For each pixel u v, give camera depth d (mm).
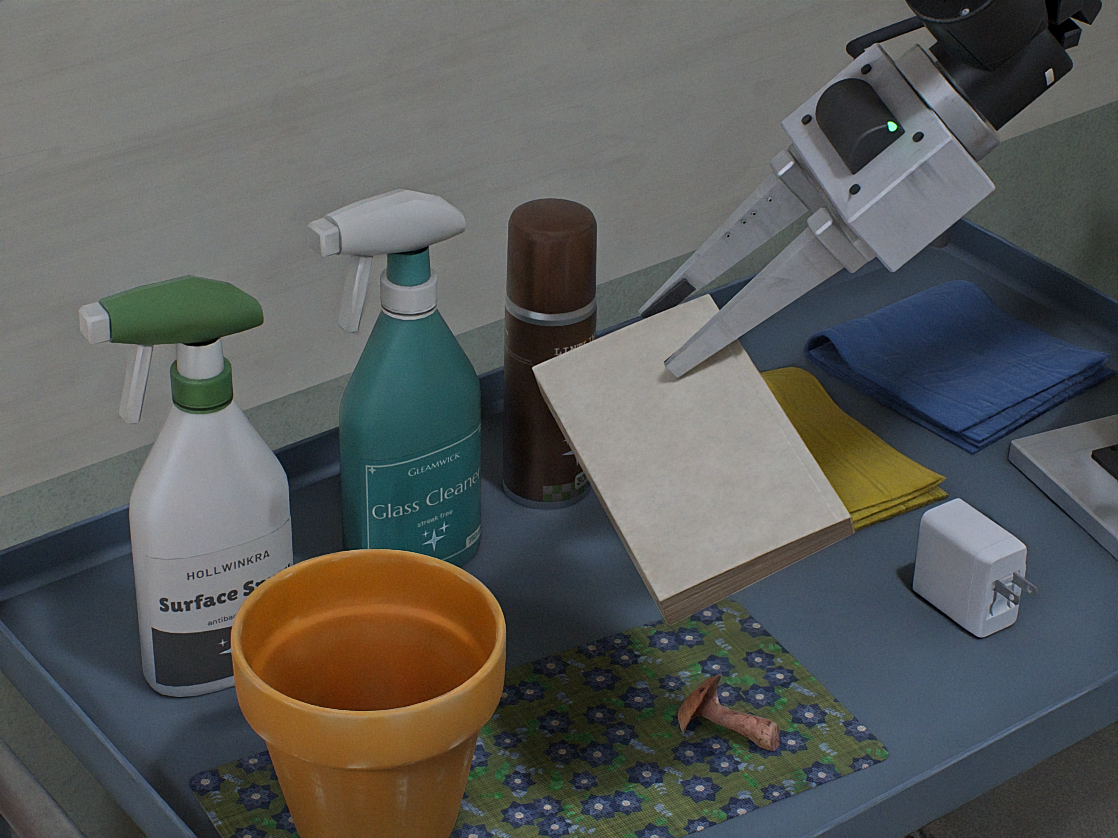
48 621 1481
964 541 1467
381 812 1264
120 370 1613
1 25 1446
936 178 1239
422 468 1472
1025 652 1475
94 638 1468
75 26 1477
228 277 1634
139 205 1564
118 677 1437
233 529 1372
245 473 1363
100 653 1456
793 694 1435
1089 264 2235
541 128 1746
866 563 1549
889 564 1548
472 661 1309
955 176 1240
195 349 1320
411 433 1454
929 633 1489
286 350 1693
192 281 1307
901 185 1236
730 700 1429
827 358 1742
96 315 1283
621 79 1772
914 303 1783
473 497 1516
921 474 1617
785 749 1393
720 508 1250
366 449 1452
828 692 1437
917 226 1252
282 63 1582
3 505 1605
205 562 1374
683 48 1797
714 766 1379
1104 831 1692
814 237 1267
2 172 1491
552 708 1419
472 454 1498
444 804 1287
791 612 1504
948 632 1490
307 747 1226
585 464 1285
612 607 1504
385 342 1434
